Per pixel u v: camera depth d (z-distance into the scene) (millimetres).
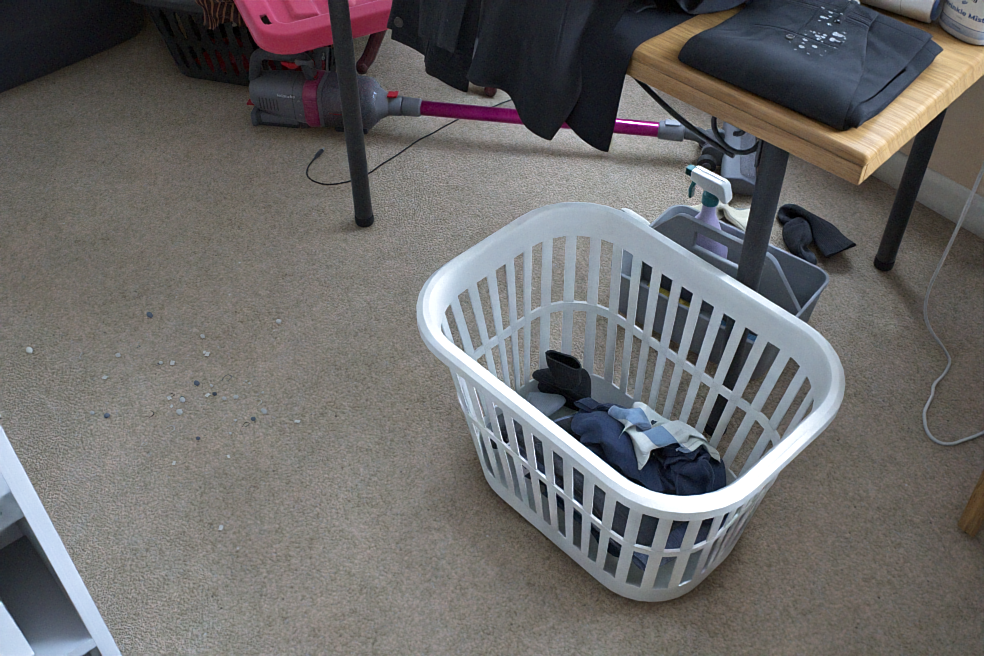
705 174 2064
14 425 2003
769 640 1692
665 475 1759
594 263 1853
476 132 2622
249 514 1863
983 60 1498
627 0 1501
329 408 2026
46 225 2396
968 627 1705
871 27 1483
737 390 1746
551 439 1471
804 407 1609
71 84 2780
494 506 1870
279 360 2111
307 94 2538
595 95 1581
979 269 2273
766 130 1426
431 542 1821
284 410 2023
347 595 1753
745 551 1804
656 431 1741
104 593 1759
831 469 1919
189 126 2649
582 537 1682
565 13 1521
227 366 2101
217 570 1787
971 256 2301
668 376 2074
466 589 1759
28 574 1249
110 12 2804
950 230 2359
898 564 1784
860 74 1409
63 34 2738
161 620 1725
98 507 1876
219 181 2499
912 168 2084
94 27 2798
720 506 1393
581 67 1573
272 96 2562
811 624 1711
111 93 2750
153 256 2322
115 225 2394
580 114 1623
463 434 1980
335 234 2367
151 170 2529
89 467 1935
